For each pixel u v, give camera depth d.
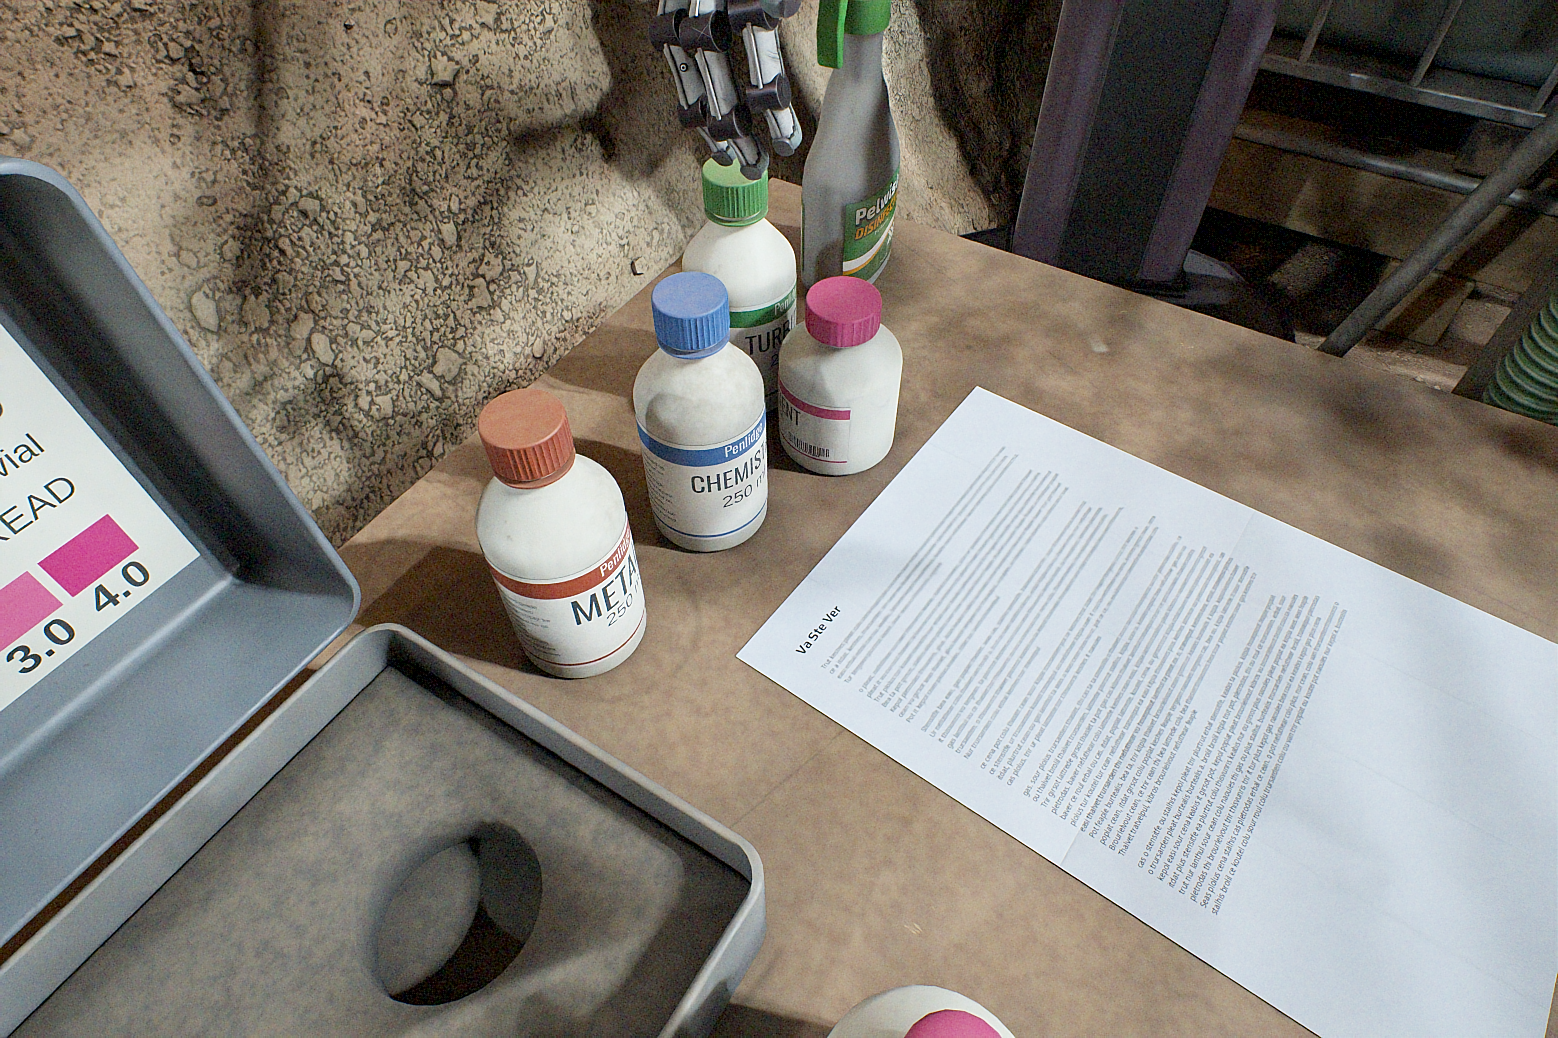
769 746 0.417
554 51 1.146
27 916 0.310
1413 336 1.740
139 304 0.289
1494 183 1.211
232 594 0.406
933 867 0.381
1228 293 1.443
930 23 1.797
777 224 0.685
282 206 0.940
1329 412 0.548
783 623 0.458
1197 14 1.151
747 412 0.425
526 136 1.129
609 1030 0.311
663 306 0.392
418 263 1.048
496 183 1.106
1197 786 0.401
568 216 1.179
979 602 0.464
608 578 0.394
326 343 0.991
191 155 0.870
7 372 0.321
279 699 0.437
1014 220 2.023
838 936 0.365
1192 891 0.372
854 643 0.450
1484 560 0.477
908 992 0.268
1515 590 0.464
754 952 0.349
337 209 0.978
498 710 0.381
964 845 0.387
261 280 0.941
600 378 0.579
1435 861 0.378
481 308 1.116
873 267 0.618
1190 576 0.472
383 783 0.369
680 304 0.392
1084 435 0.538
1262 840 0.385
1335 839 0.385
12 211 0.296
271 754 0.368
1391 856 0.380
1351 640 0.446
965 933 0.364
